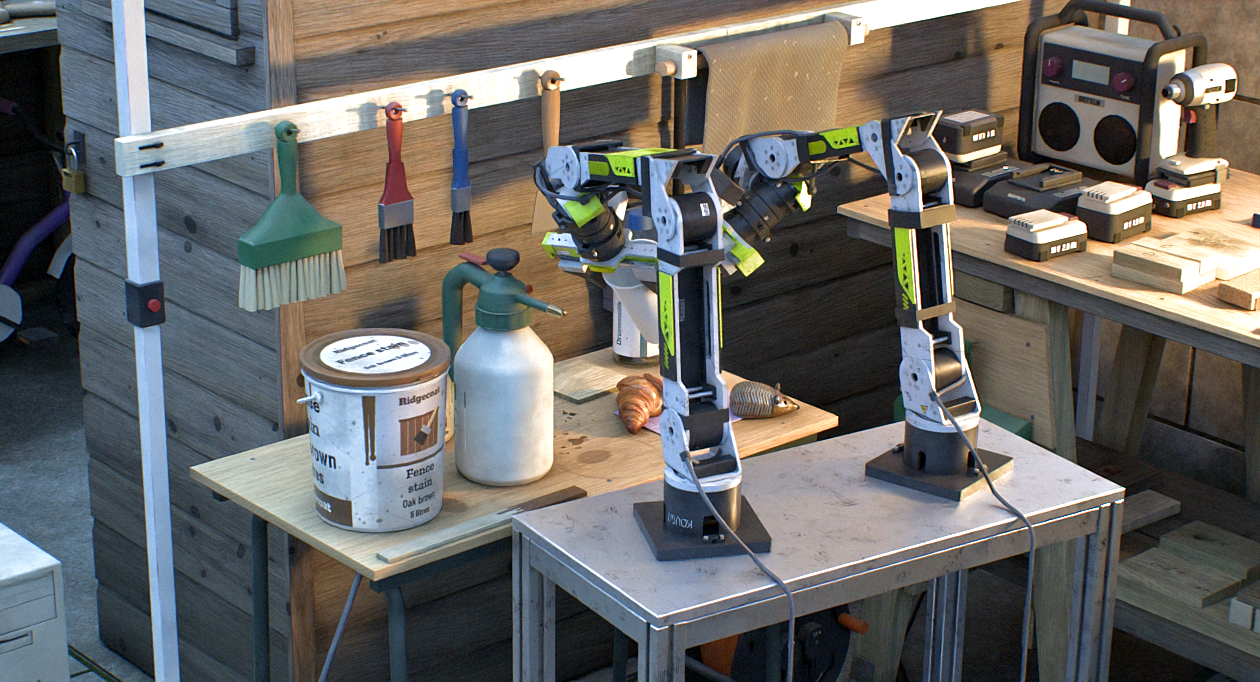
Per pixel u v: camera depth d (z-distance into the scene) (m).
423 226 3.771
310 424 3.119
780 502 3.133
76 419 5.356
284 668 3.886
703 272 2.984
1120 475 4.295
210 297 3.805
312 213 3.264
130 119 3.115
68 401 5.454
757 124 3.757
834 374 4.498
